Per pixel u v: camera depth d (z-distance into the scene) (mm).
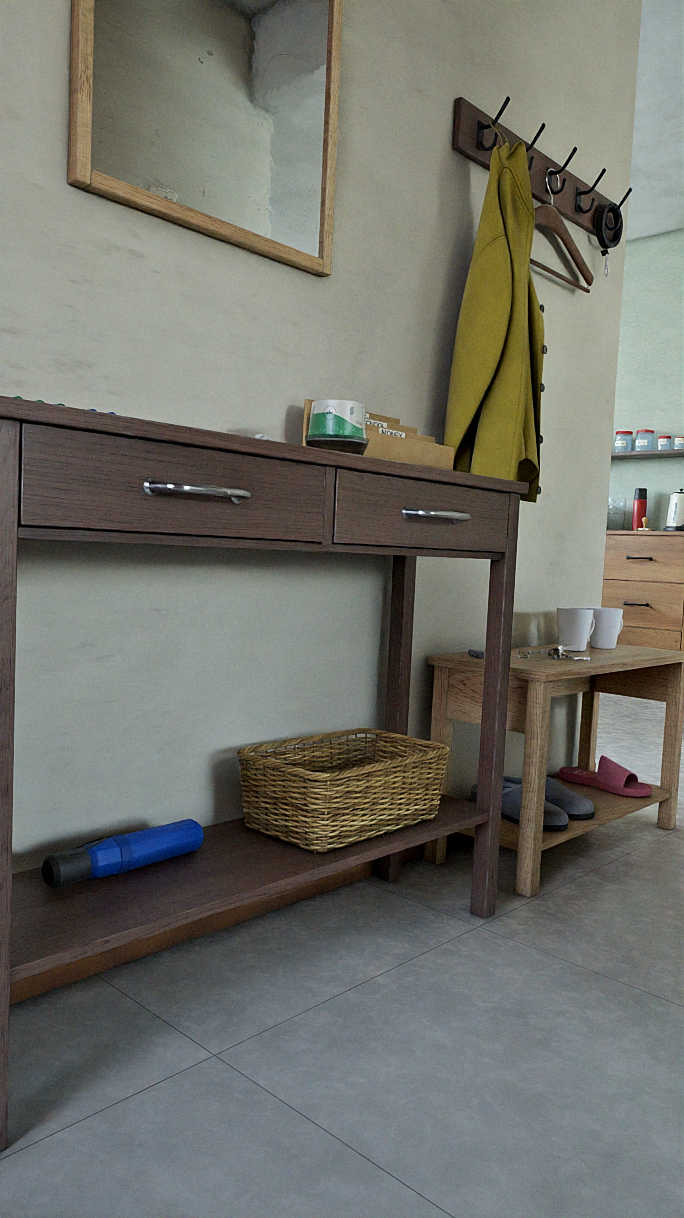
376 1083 1098
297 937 1501
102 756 1328
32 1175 912
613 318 2367
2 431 878
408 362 1766
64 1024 1199
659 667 2220
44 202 1189
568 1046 1201
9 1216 856
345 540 1254
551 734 2313
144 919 1078
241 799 1539
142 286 1309
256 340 1477
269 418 1512
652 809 2390
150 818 1402
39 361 1203
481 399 1752
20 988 1248
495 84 1898
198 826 1310
